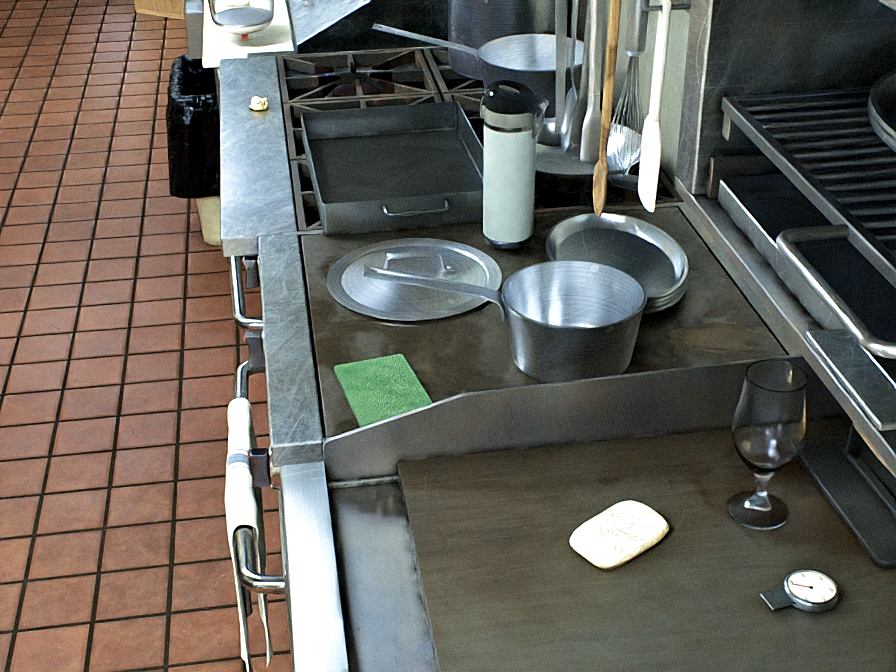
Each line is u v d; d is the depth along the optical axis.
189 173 3.880
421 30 2.973
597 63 1.743
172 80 3.944
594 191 1.778
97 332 3.624
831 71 1.130
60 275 3.929
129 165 4.679
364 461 1.514
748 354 1.724
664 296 1.792
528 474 1.496
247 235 2.060
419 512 1.437
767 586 1.325
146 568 2.749
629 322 1.619
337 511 1.482
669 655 1.241
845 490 1.449
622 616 1.289
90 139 4.900
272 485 1.721
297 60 2.821
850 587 1.323
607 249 1.954
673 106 2.239
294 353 1.739
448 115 2.431
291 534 1.395
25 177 4.587
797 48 1.114
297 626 1.271
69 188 4.500
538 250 2.001
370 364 1.696
